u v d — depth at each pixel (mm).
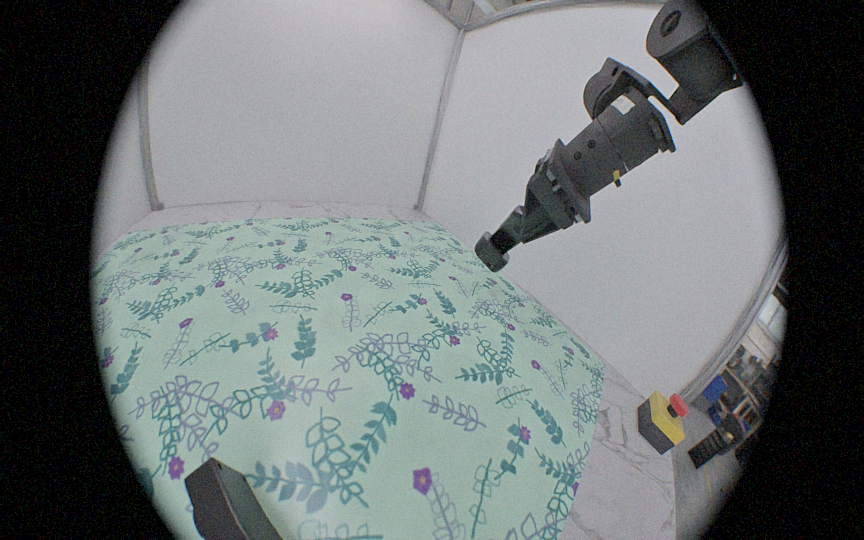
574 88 307
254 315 176
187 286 149
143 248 126
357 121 527
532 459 150
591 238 345
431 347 246
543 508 109
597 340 344
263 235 317
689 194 172
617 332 307
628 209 274
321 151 508
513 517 103
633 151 106
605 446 164
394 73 504
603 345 332
